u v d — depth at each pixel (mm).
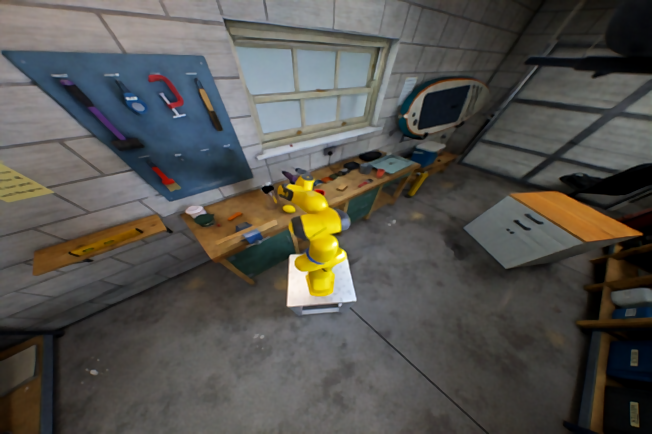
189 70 859
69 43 646
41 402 1088
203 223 1221
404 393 1258
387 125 2165
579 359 1440
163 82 836
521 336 1545
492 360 1415
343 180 1815
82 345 1390
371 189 1766
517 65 2700
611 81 2281
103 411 1146
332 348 1434
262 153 1424
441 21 1554
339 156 2035
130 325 1499
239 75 998
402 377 1320
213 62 898
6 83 631
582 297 1824
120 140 857
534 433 1145
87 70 697
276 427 1124
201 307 1622
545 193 1932
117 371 1288
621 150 2534
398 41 1454
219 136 1139
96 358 1336
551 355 1453
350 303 1144
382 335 1513
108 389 1220
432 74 1990
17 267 1011
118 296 1575
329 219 617
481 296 1793
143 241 1354
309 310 1519
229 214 1385
